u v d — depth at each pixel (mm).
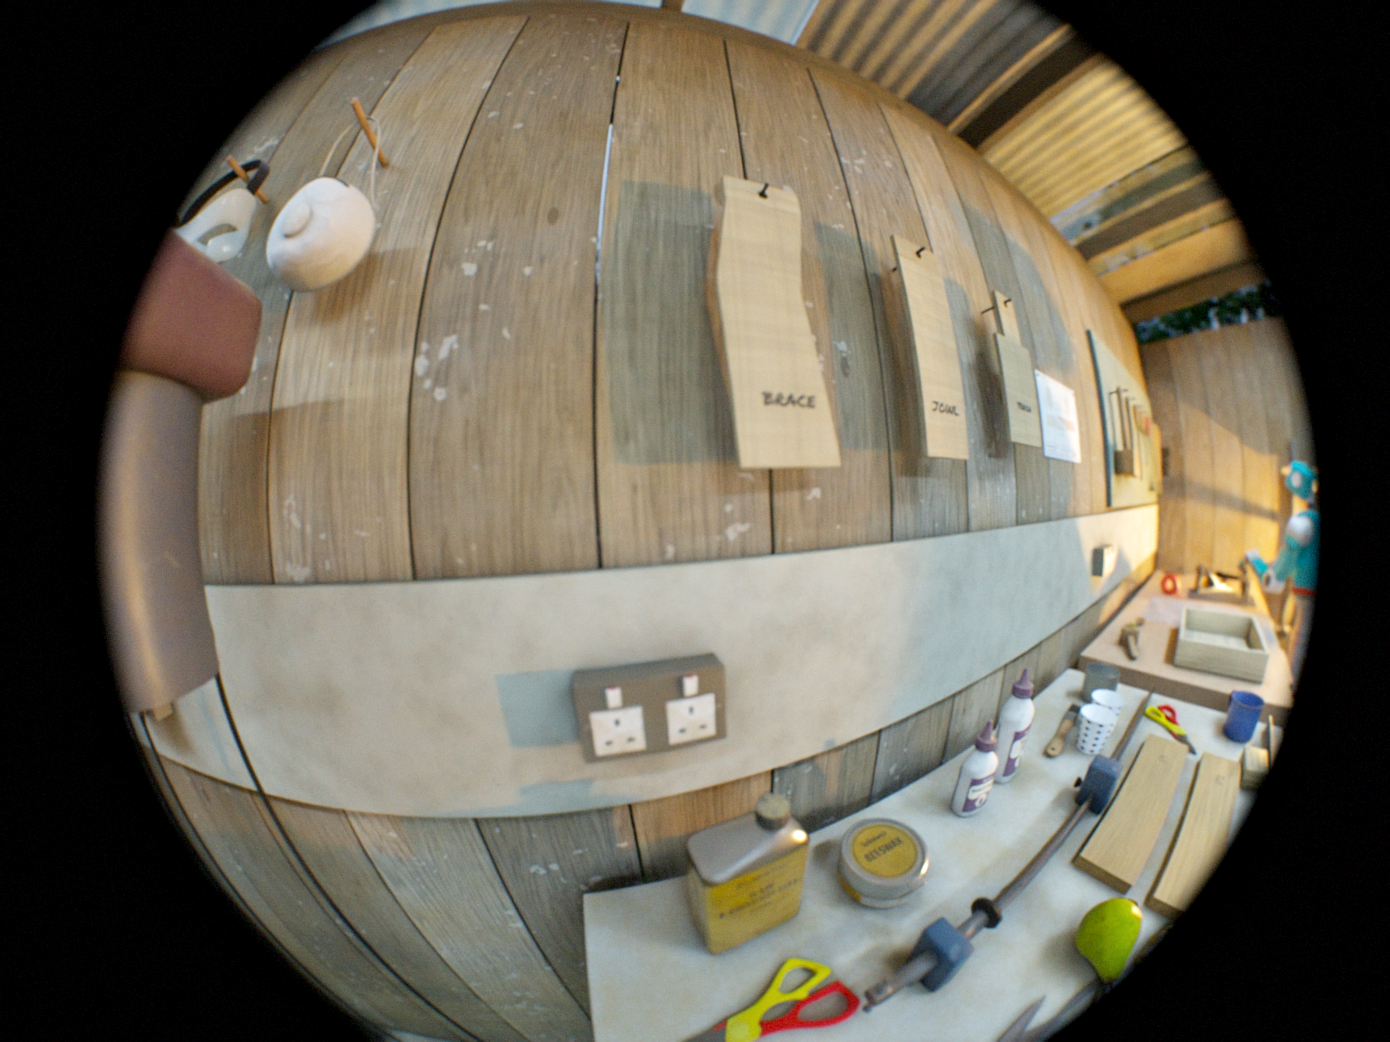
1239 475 690
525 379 311
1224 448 769
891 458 451
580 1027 321
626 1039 129
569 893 330
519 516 316
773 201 327
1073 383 694
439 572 292
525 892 311
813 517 412
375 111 199
